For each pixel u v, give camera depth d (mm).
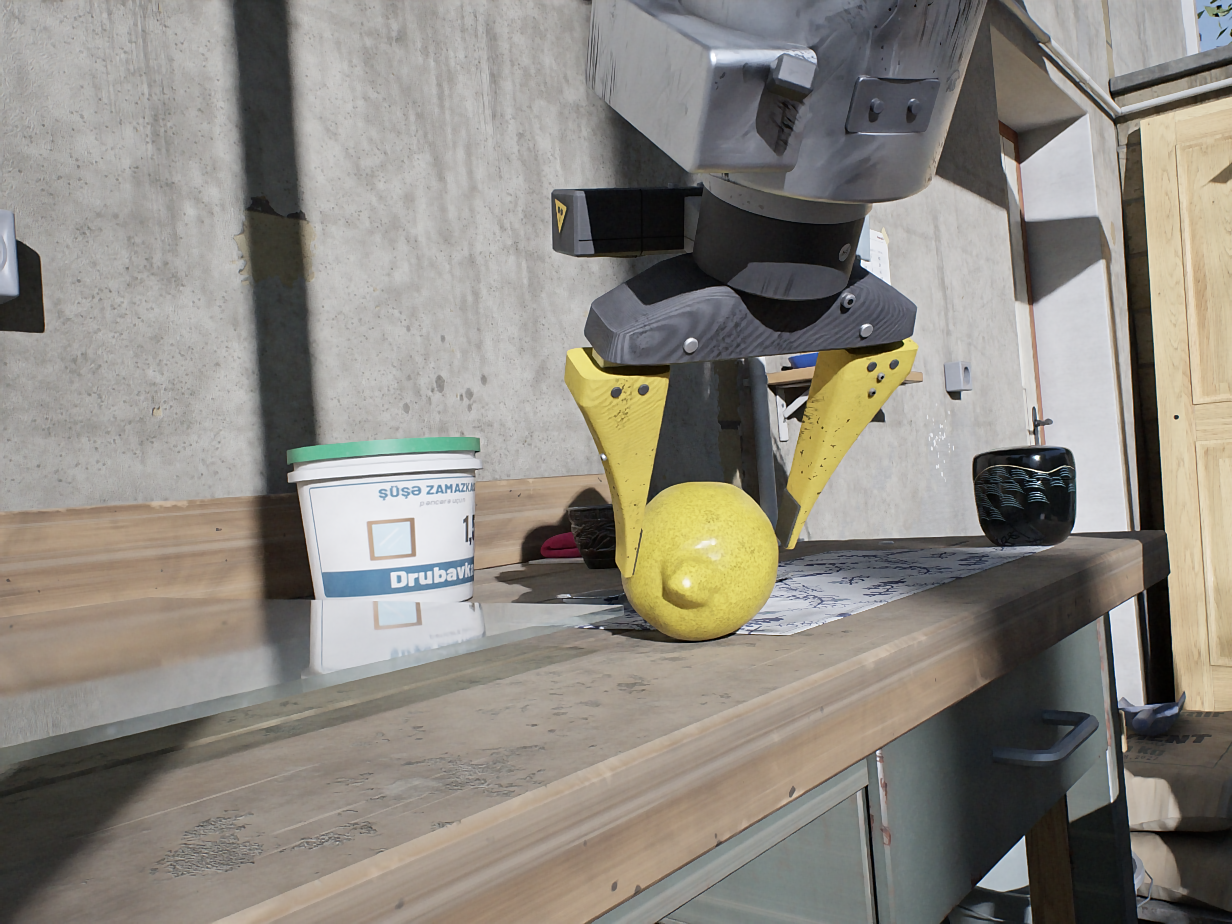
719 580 430
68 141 779
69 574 717
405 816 241
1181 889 1779
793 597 590
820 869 504
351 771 286
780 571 754
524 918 244
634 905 345
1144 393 3628
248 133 902
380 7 1032
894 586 608
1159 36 4553
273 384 901
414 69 1061
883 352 418
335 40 984
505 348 1134
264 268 903
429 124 1071
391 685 415
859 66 297
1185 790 1774
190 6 868
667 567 432
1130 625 3351
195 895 201
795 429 1639
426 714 354
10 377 734
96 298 786
